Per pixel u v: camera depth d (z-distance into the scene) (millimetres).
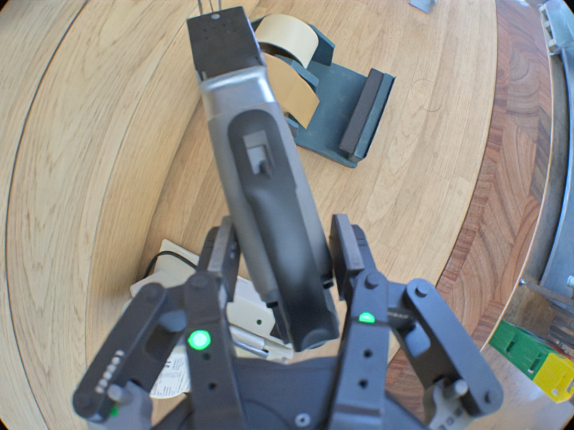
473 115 349
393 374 386
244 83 116
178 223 397
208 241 109
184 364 268
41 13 68
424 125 359
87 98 168
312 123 351
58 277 203
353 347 60
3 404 75
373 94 299
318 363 63
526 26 301
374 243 378
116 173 262
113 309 349
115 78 190
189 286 82
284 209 100
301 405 52
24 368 137
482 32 328
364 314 73
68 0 83
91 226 247
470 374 50
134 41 183
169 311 79
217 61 114
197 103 376
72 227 213
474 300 367
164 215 398
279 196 100
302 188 112
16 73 79
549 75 309
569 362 558
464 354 56
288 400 53
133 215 335
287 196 100
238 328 328
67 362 229
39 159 140
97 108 187
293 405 52
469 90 346
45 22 77
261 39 249
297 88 272
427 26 341
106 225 277
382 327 64
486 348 1253
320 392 55
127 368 57
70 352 237
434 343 64
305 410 51
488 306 365
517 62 321
